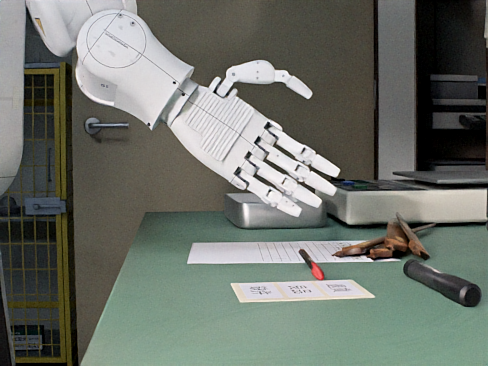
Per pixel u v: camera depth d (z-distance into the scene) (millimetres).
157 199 2442
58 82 2951
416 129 2467
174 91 791
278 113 2451
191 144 810
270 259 790
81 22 798
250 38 2431
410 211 1035
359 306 573
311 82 2452
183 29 2416
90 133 2411
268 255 815
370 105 2468
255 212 1032
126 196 2436
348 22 2448
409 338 481
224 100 824
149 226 1072
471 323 515
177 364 429
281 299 597
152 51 784
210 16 2419
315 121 2460
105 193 2431
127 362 432
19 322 3464
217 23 2422
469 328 502
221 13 2421
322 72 2452
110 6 807
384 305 575
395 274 702
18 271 3450
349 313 551
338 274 705
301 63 2446
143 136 2428
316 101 2456
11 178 860
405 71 2452
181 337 487
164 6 2408
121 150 2426
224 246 880
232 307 573
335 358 440
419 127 2989
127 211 2439
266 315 547
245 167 819
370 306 573
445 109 2832
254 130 826
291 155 2461
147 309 565
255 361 435
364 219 1029
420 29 3567
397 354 446
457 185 1134
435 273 621
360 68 2459
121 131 2422
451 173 1199
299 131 2459
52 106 3423
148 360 436
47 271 3463
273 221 1037
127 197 2436
